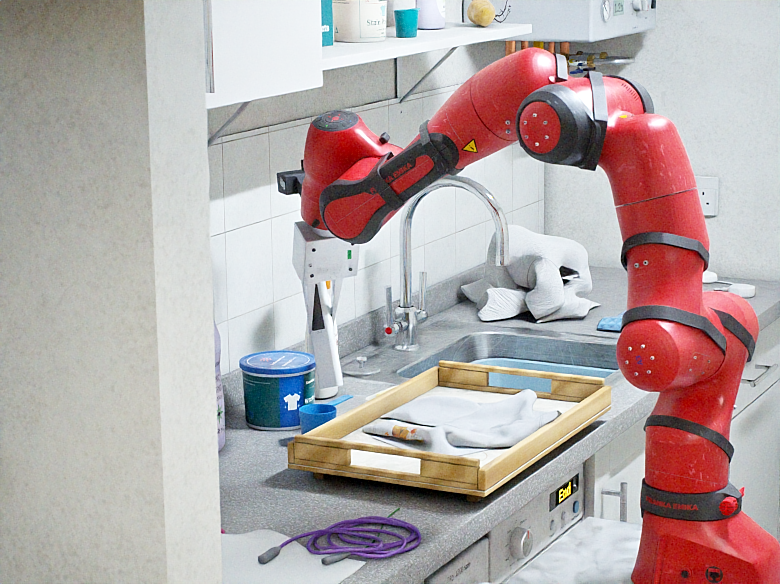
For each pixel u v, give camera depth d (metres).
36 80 1.803
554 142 2.412
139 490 1.841
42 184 1.823
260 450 2.906
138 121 1.757
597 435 2.997
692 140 4.148
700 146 4.143
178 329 1.826
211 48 2.376
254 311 3.206
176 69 1.785
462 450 2.782
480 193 3.392
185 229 1.823
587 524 2.747
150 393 1.812
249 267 3.179
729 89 4.087
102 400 1.841
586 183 4.285
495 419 2.940
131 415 1.828
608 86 2.474
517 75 2.506
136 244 1.785
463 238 3.949
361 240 2.698
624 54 4.183
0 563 1.944
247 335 3.192
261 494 2.692
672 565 2.450
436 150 2.571
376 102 3.547
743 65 4.062
